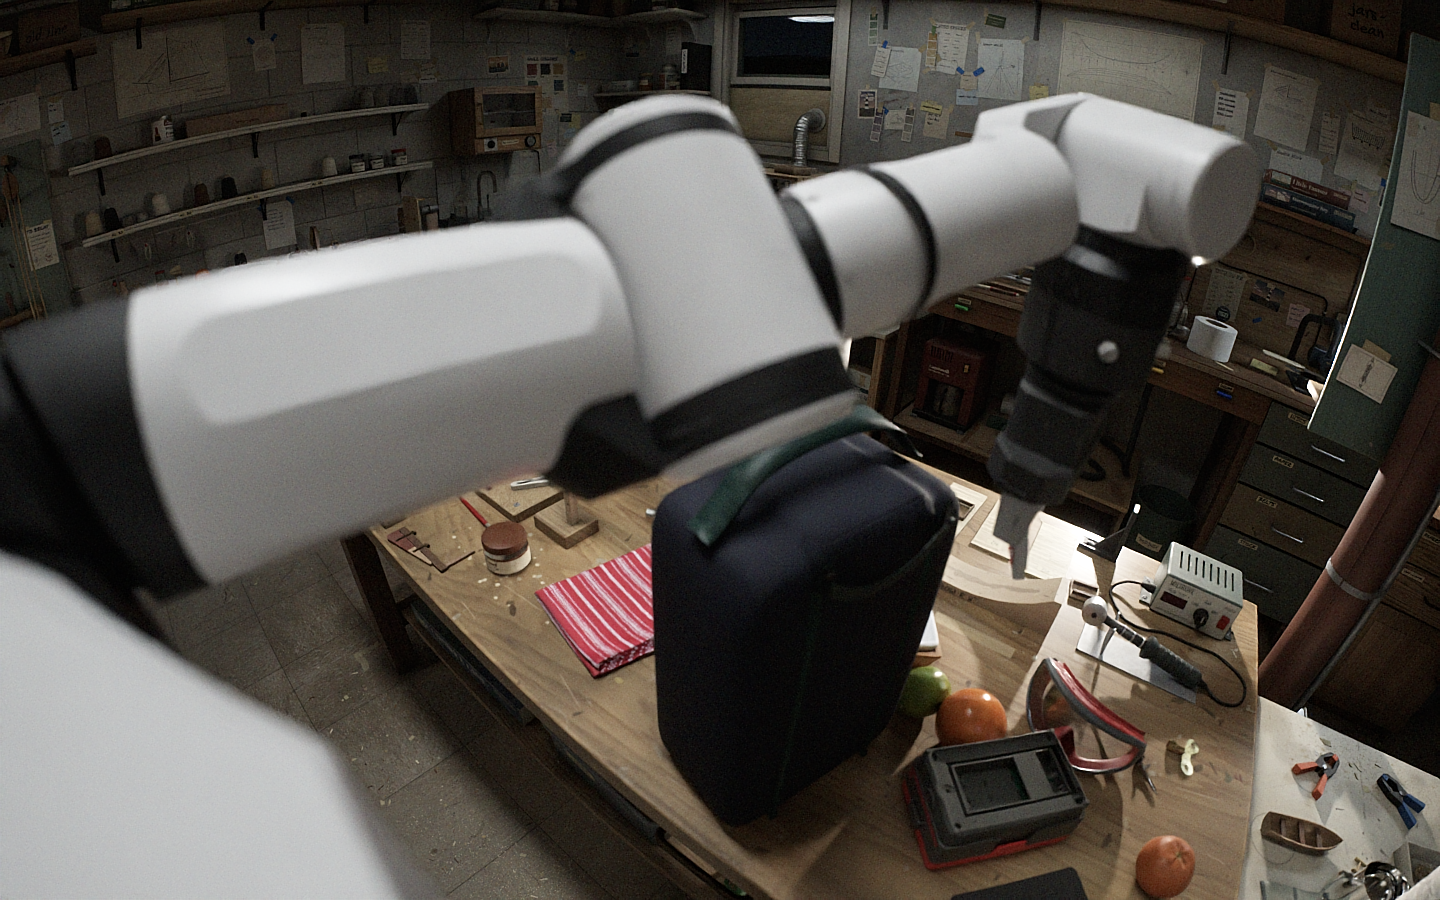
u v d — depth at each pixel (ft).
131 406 0.342
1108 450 7.547
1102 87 6.173
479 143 8.755
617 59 10.959
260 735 0.207
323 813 0.195
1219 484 5.592
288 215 7.536
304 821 0.184
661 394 0.653
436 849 3.732
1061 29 6.159
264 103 6.547
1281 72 4.606
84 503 0.380
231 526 0.416
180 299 0.395
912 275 0.774
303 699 4.692
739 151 0.675
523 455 0.613
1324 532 4.674
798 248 0.724
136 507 0.349
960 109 7.525
